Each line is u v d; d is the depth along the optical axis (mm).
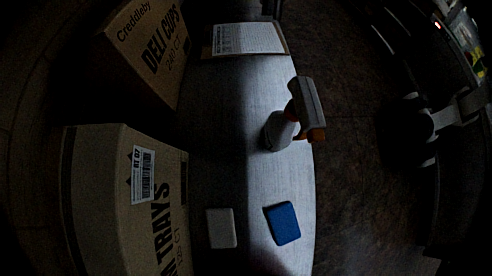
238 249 276
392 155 504
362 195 529
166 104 339
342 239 461
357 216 494
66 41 146
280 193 323
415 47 474
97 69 171
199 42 486
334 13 1065
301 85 160
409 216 416
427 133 280
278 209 291
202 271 249
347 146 617
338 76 756
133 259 91
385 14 691
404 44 575
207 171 342
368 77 770
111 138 123
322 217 513
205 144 363
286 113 205
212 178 336
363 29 1015
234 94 408
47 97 125
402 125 446
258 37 483
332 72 765
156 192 185
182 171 301
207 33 481
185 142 365
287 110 198
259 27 506
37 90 90
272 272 248
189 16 788
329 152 611
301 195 319
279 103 398
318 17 993
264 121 382
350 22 1032
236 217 305
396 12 584
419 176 504
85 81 190
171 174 245
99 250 76
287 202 302
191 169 343
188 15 794
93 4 184
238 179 336
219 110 393
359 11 988
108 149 119
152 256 127
